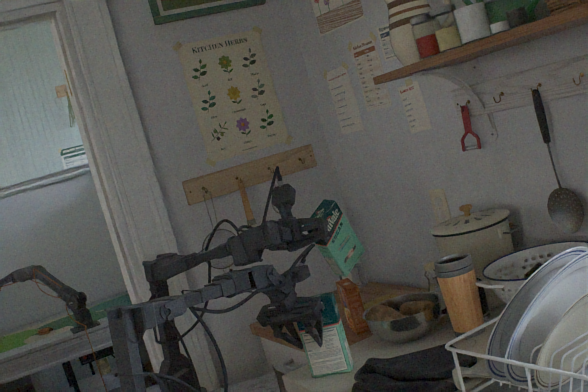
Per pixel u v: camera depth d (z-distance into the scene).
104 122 2.119
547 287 0.992
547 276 1.081
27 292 3.866
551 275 1.086
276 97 2.398
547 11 1.461
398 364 1.381
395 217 2.231
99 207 4.050
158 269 1.586
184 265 1.574
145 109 2.200
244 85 2.349
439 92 1.865
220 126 2.306
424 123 1.959
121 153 2.143
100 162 2.133
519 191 1.704
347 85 2.251
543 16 1.475
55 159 4.550
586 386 1.082
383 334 1.554
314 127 2.458
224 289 1.292
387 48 2.007
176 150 2.239
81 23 2.104
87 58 2.109
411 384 1.280
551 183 1.601
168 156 2.226
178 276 2.195
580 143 1.490
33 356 2.940
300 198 2.422
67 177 3.967
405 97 2.001
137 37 2.198
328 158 2.477
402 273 2.289
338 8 2.165
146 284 2.168
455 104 1.798
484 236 1.607
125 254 2.200
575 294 1.084
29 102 4.490
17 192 3.846
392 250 2.303
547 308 1.051
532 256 1.582
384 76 1.652
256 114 2.363
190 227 2.248
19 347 3.238
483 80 1.702
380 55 2.049
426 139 1.975
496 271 1.556
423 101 1.934
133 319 1.119
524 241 1.737
